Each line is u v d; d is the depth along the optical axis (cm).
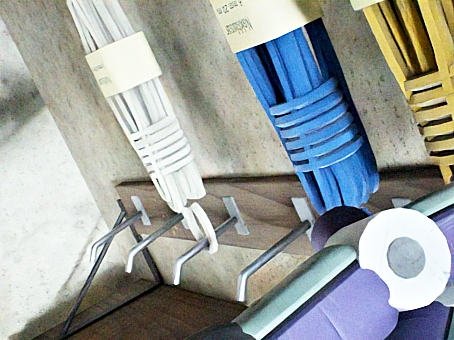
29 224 146.0
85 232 150.1
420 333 15.3
